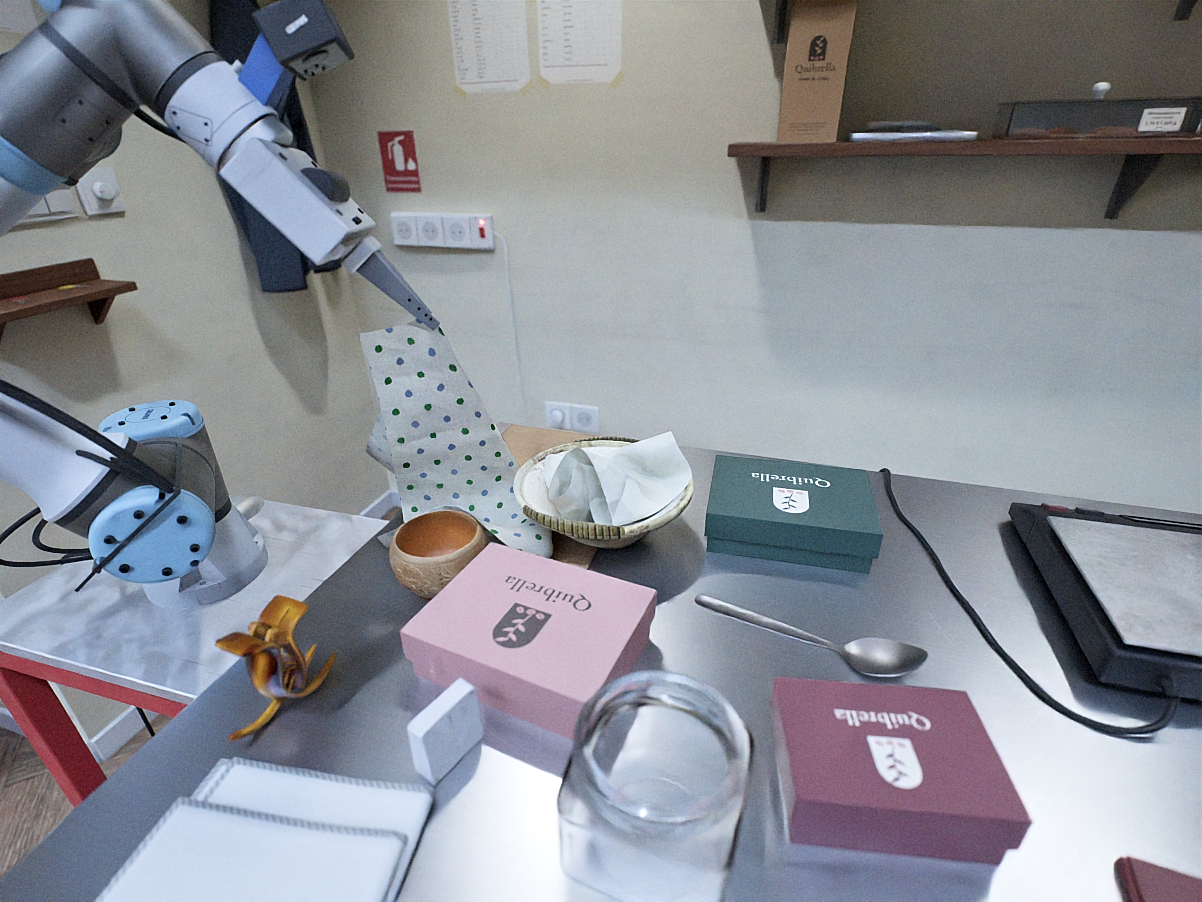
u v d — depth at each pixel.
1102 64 1.198
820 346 1.607
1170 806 0.379
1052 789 0.390
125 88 0.420
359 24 1.613
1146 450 1.474
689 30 1.388
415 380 0.553
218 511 0.684
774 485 0.632
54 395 1.233
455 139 1.669
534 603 0.481
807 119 1.290
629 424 1.894
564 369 1.880
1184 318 1.336
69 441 0.500
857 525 0.566
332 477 2.037
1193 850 0.356
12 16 1.090
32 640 0.639
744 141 1.452
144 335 1.387
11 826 1.292
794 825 0.349
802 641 0.505
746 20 1.347
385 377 0.550
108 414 1.336
